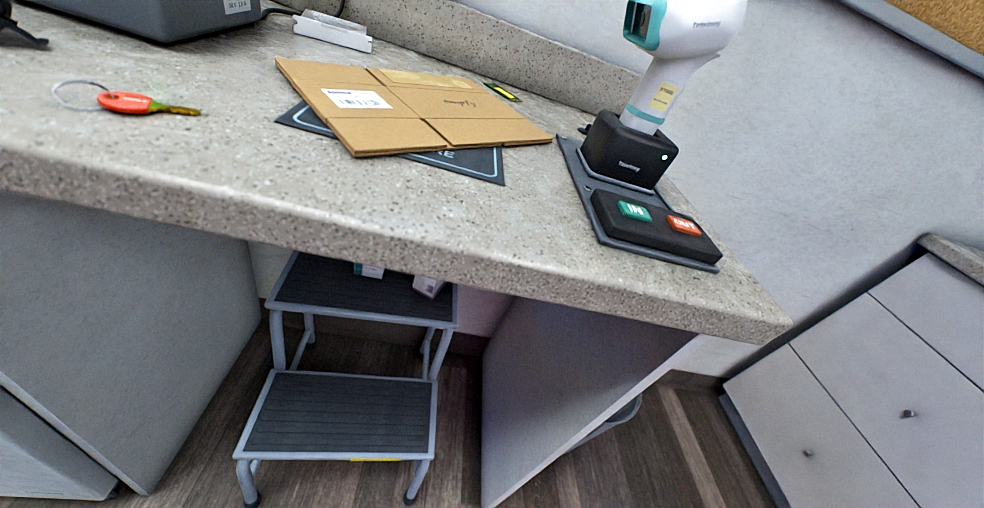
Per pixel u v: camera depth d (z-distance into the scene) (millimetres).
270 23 444
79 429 499
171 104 243
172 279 618
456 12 537
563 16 560
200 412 825
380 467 869
